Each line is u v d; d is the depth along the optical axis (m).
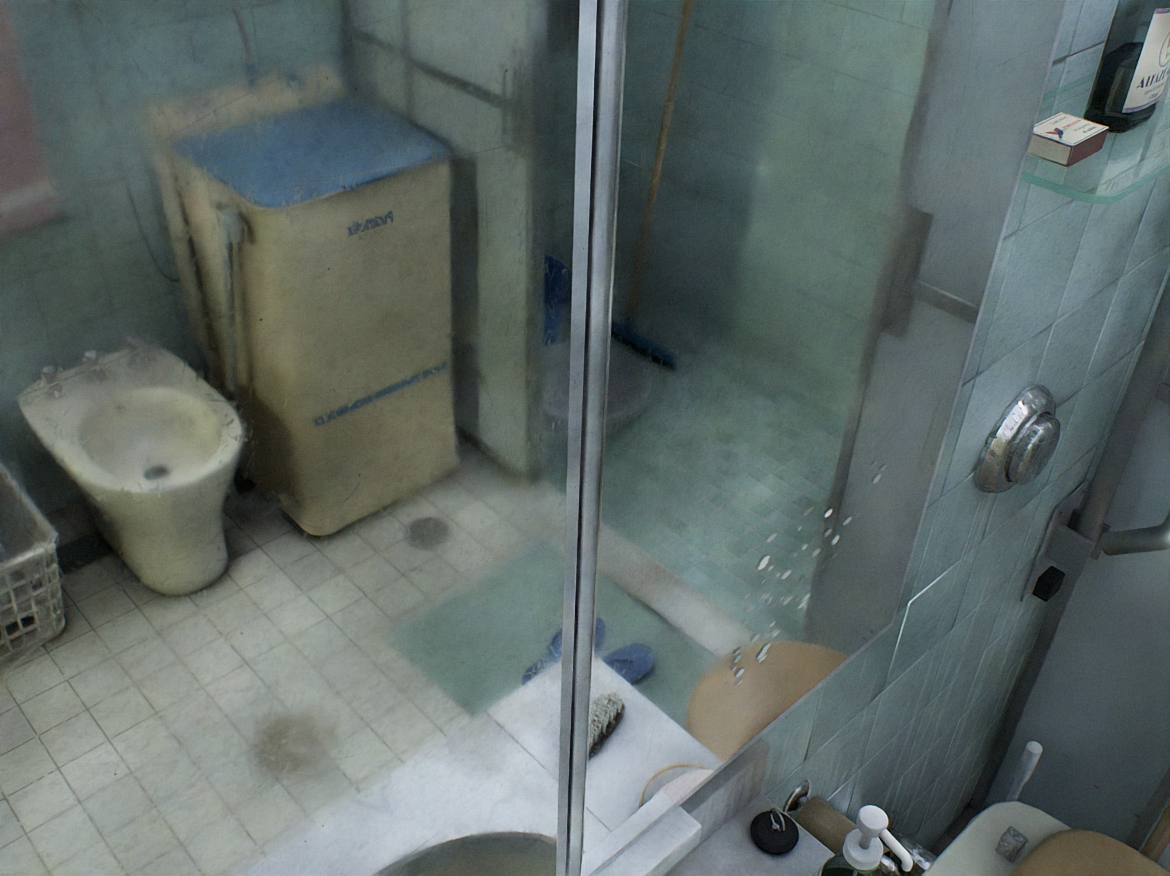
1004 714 1.894
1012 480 1.184
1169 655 1.629
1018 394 1.157
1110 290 1.210
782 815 1.080
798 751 1.203
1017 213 0.936
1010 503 1.323
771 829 1.064
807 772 1.261
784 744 1.159
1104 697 1.748
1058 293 1.098
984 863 1.550
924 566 1.206
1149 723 1.703
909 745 1.533
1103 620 1.692
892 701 1.368
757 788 1.096
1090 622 1.712
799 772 1.241
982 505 1.249
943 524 1.184
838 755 1.315
